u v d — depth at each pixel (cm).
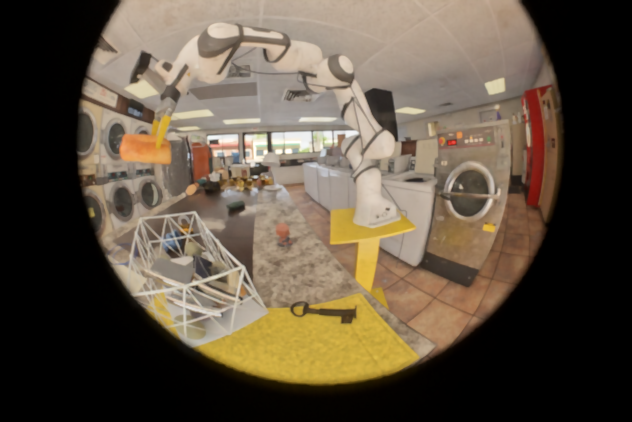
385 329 8.7
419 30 91.7
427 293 50.4
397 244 120.0
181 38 66.2
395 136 258.9
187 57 22.7
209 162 226.0
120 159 69.5
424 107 377.7
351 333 9.7
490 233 35.7
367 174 59.2
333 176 270.8
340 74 46.3
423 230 94.0
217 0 49.6
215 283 14.8
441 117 463.1
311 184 395.9
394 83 226.9
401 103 347.3
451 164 82.5
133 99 94.9
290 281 28.8
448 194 75.6
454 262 55.9
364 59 160.0
